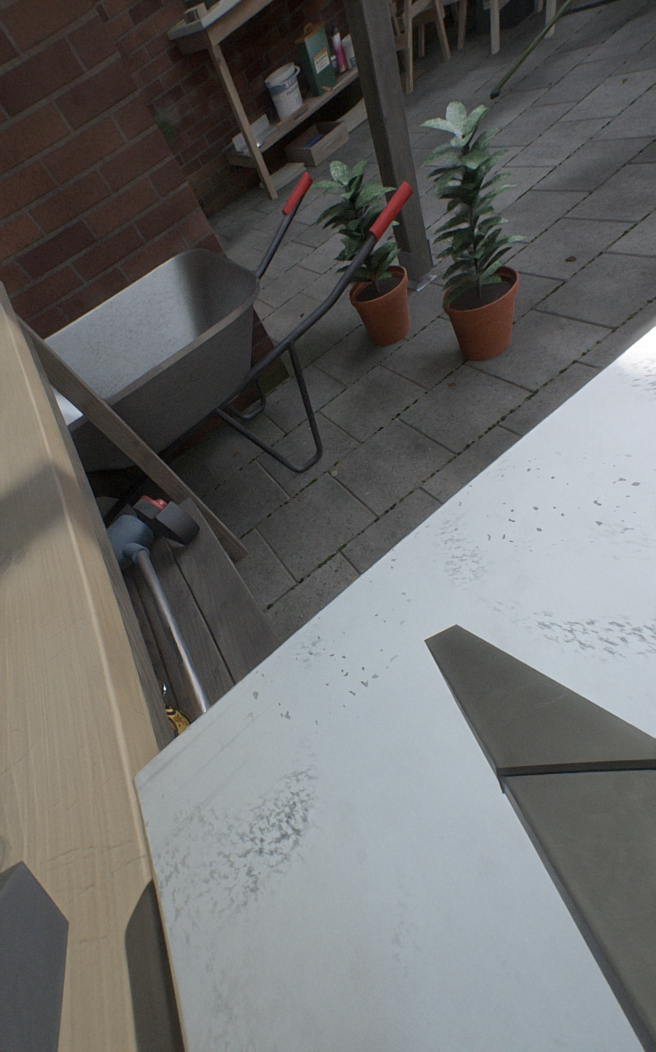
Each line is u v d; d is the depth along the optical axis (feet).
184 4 10.409
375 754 0.407
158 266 4.974
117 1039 0.456
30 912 0.209
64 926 0.219
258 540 4.754
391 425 5.062
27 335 2.787
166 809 0.450
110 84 4.282
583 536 0.456
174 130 11.140
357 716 0.431
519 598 0.441
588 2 9.913
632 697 0.369
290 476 5.178
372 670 0.451
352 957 0.343
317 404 5.816
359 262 4.136
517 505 0.502
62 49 4.083
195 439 6.237
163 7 10.282
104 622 0.802
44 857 0.575
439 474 4.388
